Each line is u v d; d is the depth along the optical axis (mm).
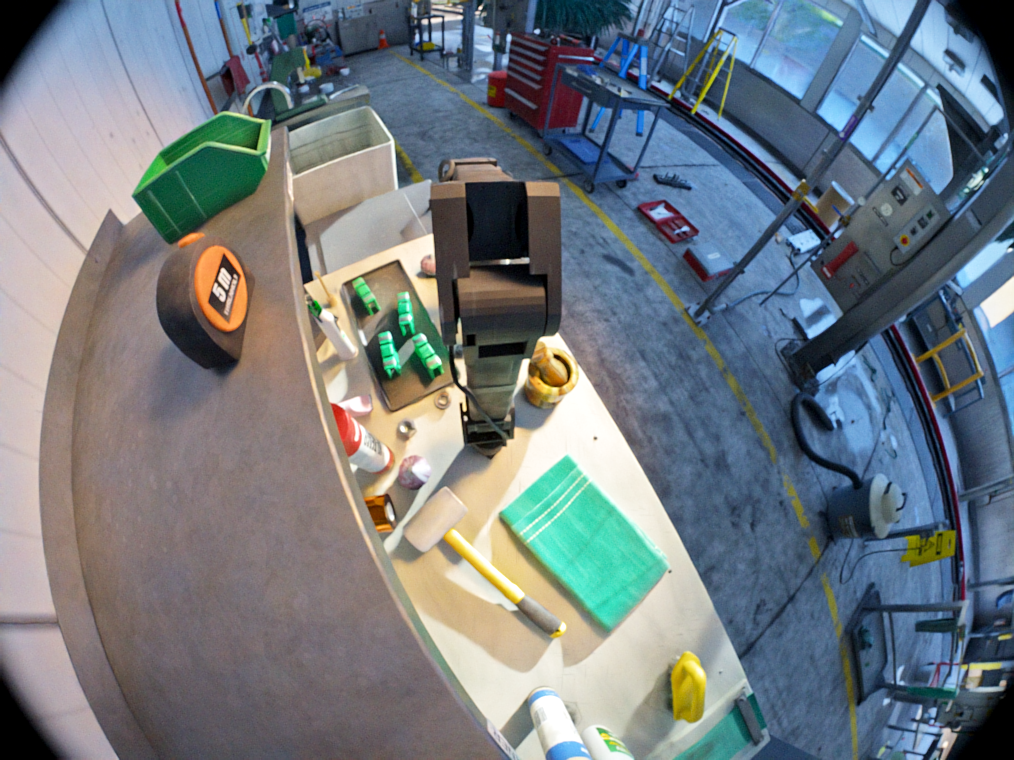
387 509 467
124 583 89
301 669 102
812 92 2434
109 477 115
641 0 3140
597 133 2806
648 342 1768
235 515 129
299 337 173
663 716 372
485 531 511
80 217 127
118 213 206
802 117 2924
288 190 234
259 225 210
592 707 387
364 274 678
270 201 223
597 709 385
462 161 334
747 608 1199
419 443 559
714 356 1784
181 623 94
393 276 691
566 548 496
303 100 1084
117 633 69
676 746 323
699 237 2197
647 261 2033
